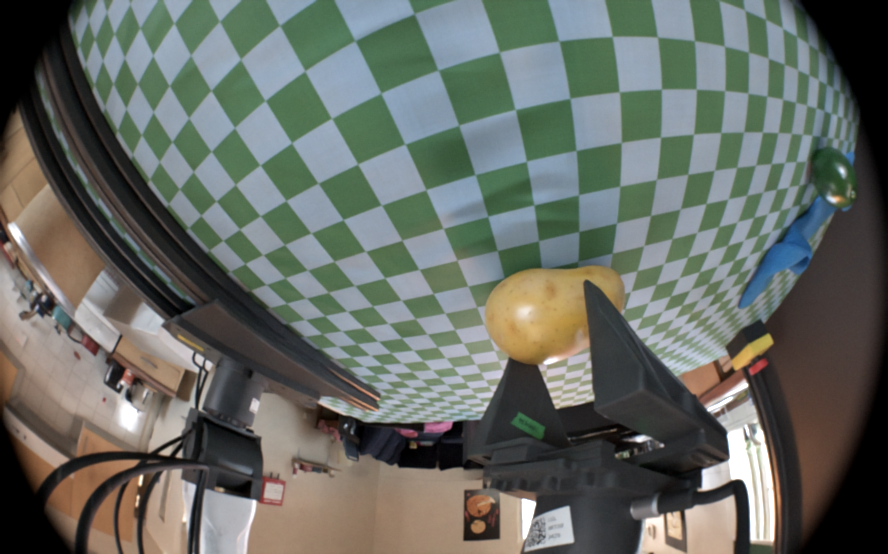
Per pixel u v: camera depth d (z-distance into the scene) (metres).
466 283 0.183
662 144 0.096
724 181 0.099
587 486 0.062
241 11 0.055
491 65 0.084
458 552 2.691
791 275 0.147
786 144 0.056
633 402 0.063
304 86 0.089
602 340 0.090
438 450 3.790
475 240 0.154
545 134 0.104
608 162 0.110
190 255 0.153
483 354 0.263
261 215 0.142
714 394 0.494
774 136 0.059
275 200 0.135
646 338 0.244
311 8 0.063
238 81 0.081
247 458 0.174
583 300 0.129
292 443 2.383
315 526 2.094
